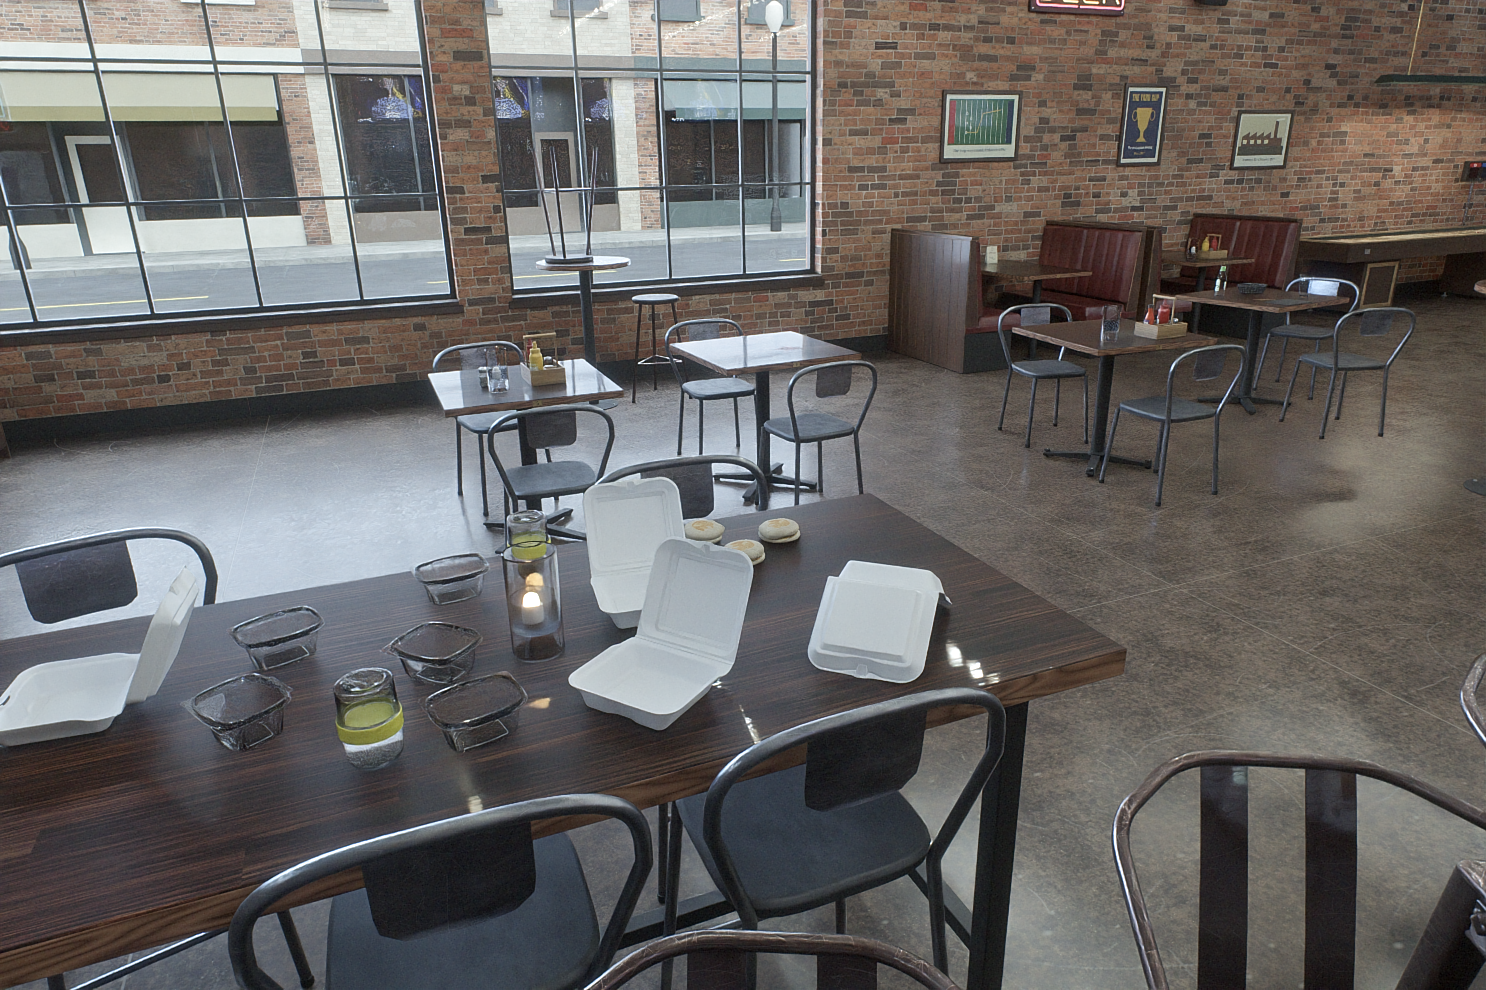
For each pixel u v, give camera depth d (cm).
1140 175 923.7
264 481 537.3
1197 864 235.0
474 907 115.3
